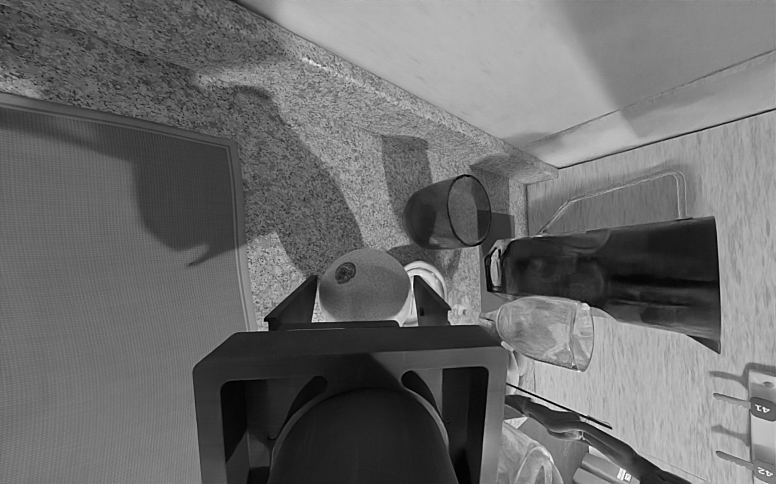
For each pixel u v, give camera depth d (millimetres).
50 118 137
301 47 169
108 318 148
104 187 149
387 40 180
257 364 71
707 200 327
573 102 262
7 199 128
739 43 193
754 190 298
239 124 195
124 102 156
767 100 272
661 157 360
